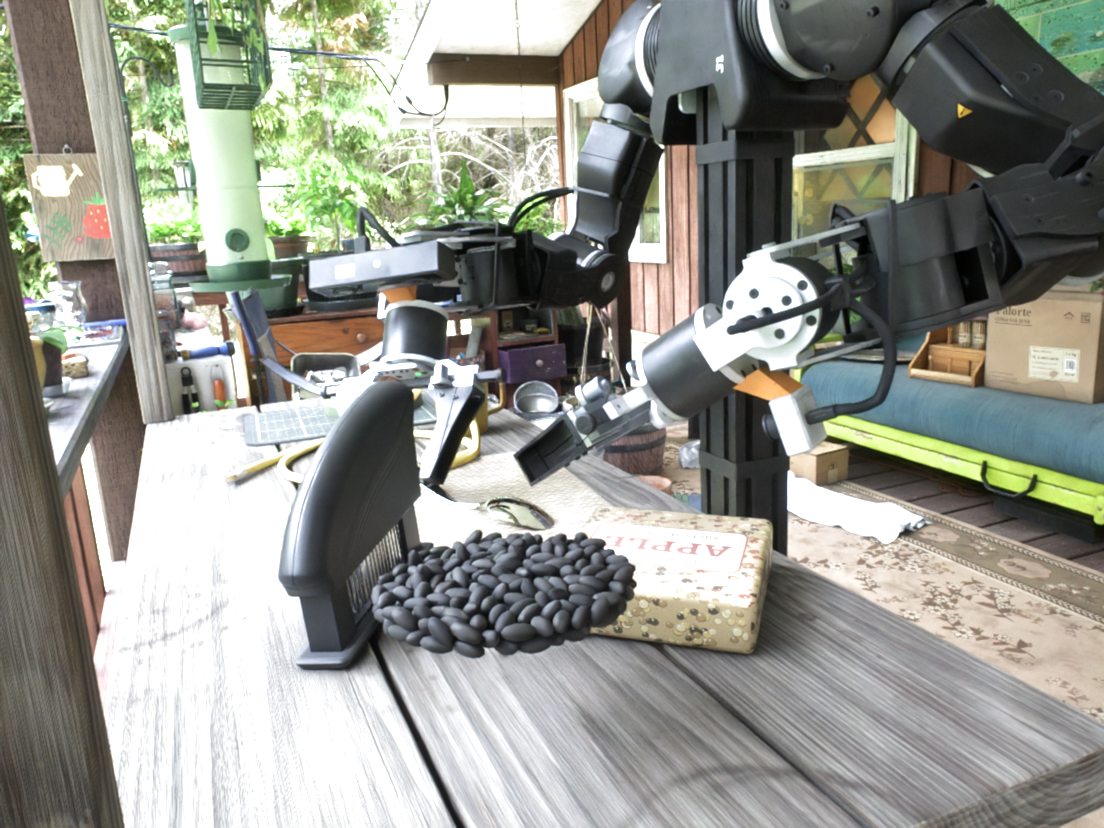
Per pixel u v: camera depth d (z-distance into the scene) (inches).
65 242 82.94
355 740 15.45
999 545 99.27
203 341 109.87
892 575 92.84
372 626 19.03
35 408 7.56
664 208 243.45
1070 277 21.73
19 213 760.64
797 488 116.80
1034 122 20.77
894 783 13.59
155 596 22.11
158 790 14.40
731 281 29.37
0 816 7.75
